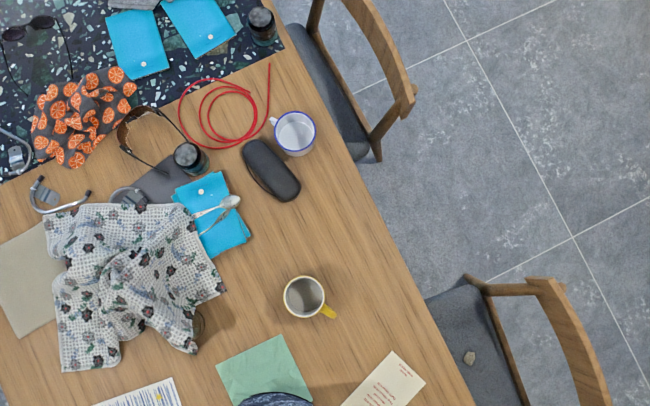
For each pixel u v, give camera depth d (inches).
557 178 79.52
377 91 80.88
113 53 50.74
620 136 80.31
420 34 81.95
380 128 58.27
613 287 77.72
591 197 79.22
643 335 76.94
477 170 79.59
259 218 49.05
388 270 48.57
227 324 47.95
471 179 79.43
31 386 47.21
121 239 48.14
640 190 79.38
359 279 48.47
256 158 48.10
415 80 81.11
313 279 44.71
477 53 81.66
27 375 47.32
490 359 59.08
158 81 50.44
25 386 47.21
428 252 78.18
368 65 81.34
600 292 77.63
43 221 48.00
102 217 48.28
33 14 51.17
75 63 50.61
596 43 81.98
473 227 78.63
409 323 48.05
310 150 49.78
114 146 49.74
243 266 48.55
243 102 50.27
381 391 47.31
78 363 47.36
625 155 79.98
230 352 47.68
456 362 58.83
